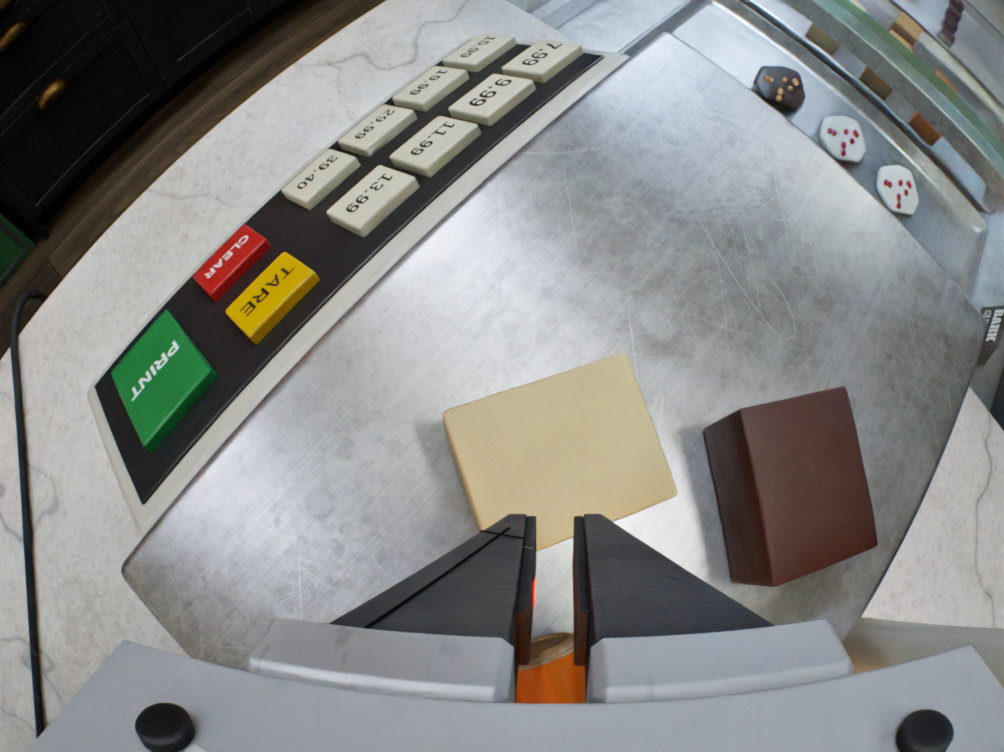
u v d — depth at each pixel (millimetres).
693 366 184
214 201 313
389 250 214
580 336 184
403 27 356
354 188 235
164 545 159
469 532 167
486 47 277
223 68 1444
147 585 155
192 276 254
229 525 163
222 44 1338
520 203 195
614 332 185
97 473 268
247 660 63
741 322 189
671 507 172
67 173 1185
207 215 311
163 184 315
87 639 243
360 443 172
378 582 162
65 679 234
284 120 330
